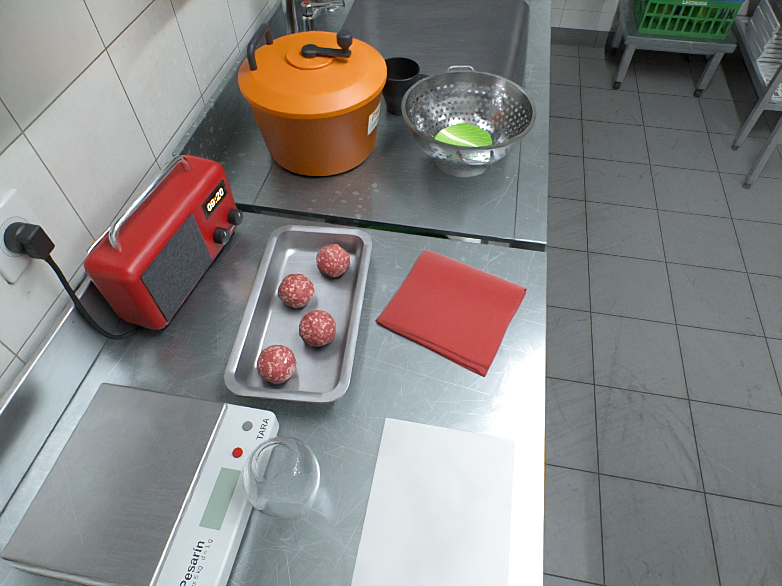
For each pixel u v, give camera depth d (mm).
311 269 910
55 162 711
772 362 1828
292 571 629
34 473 700
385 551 640
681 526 1506
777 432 1675
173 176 824
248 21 1207
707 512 1529
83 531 608
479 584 619
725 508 1536
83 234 782
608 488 1569
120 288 729
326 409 754
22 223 648
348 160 1036
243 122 1166
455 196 1023
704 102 2762
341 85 927
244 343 776
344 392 728
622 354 1846
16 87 637
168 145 964
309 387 774
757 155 2501
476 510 669
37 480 694
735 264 2095
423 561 634
